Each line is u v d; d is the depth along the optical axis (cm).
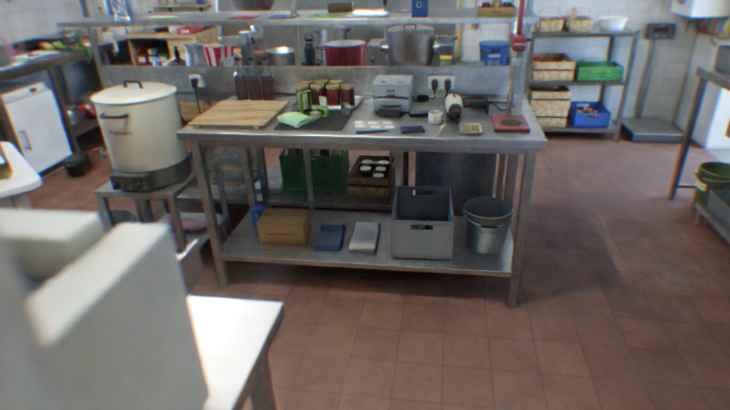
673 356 210.7
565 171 390.0
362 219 285.6
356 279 266.9
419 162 287.1
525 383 199.6
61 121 412.5
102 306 53.9
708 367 204.6
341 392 197.9
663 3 439.8
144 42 496.1
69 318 49.8
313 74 264.2
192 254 87.6
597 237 299.3
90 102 527.5
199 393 77.1
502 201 254.6
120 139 232.9
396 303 247.6
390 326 232.4
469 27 471.5
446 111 230.2
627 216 321.8
